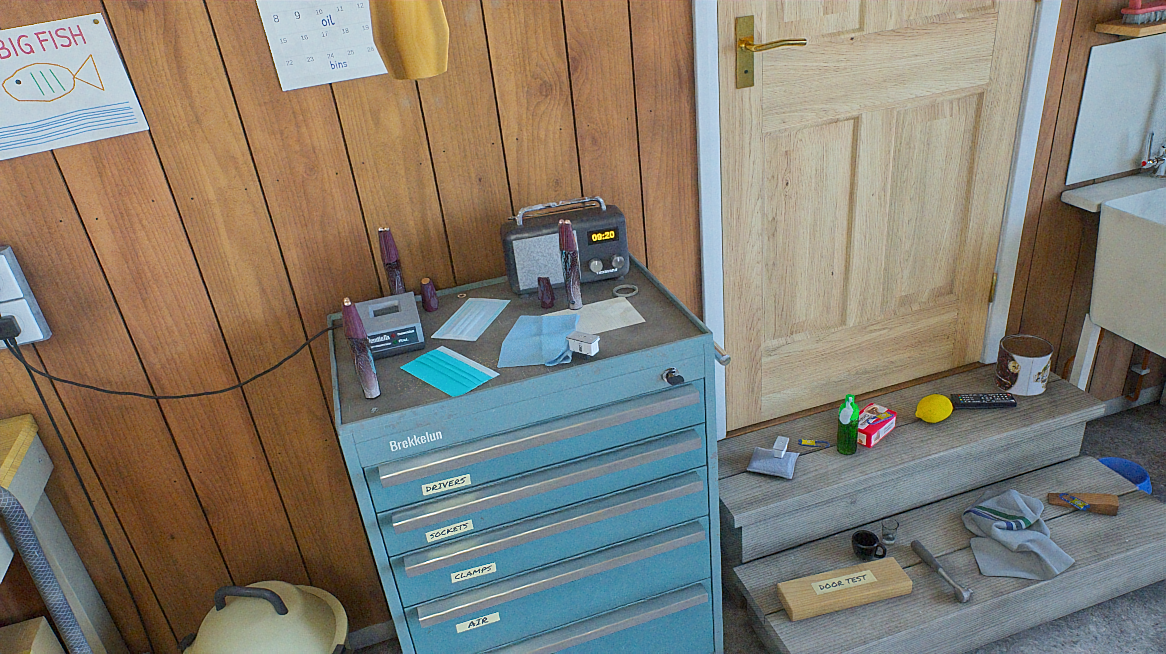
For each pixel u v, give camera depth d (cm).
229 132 153.1
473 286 178.3
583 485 153.5
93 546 180.7
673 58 173.2
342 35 151.6
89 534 179.2
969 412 221.4
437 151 166.4
